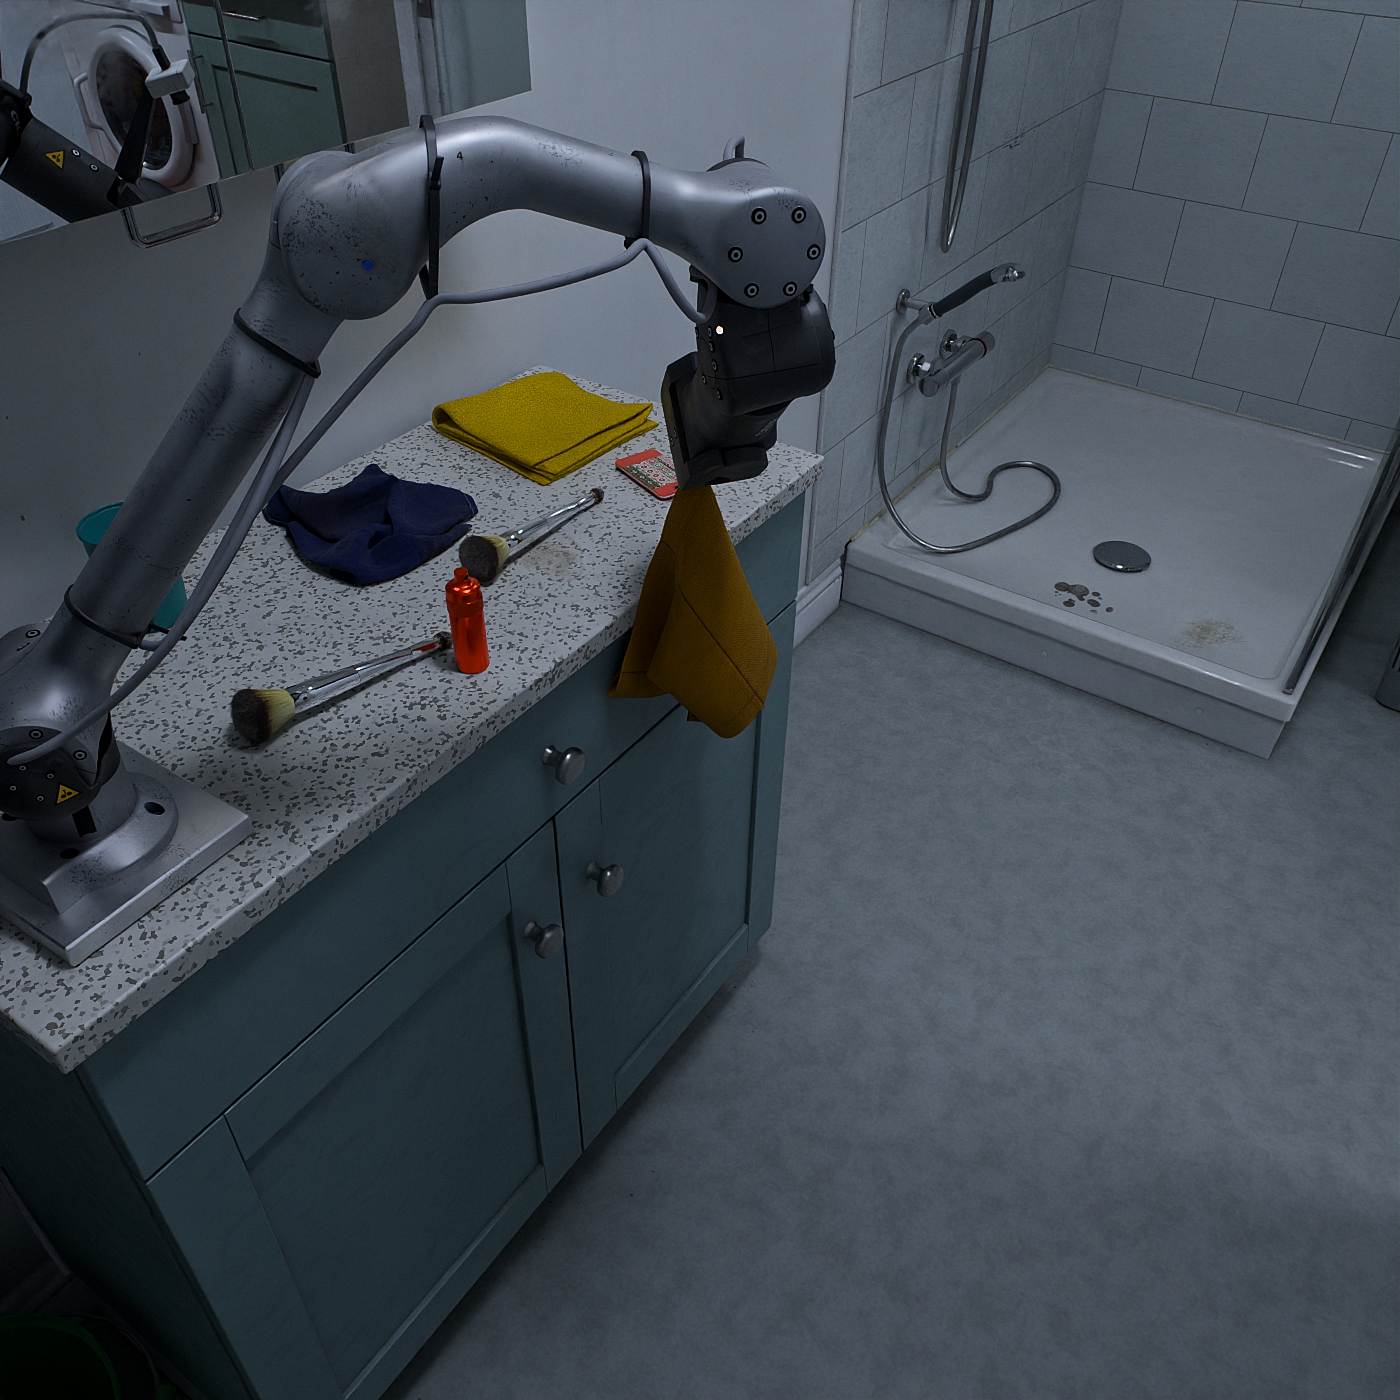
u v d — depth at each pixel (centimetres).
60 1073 77.8
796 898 191.9
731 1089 165.2
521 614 103.8
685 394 85.7
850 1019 174.3
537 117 131.2
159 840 78.8
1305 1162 158.3
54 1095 83.2
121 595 68.3
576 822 114.0
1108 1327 141.6
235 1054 85.1
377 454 125.5
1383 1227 151.6
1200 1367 138.4
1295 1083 167.4
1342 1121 163.0
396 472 122.7
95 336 98.9
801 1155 157.8
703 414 81.6
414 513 116.0
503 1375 136.5
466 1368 137.0
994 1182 155.3
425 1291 126.2
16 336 93.7
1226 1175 156.7
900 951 184.1
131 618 69.5
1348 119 252.6
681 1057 168.9
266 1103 90.2
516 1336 139.7
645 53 141.9
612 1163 156.5
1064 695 232.9
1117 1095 165.5
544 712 102.1
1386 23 240.8
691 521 100.1
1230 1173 156.9
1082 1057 170.0
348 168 58.4
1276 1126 162.2
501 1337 139.6
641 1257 147.1
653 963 144.5
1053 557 250.2
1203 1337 141.0
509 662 98.6
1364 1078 168.2
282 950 85.2
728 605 103.6
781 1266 146.5
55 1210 115.3
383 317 123.6
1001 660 241.2
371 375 63.5
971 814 207.3
